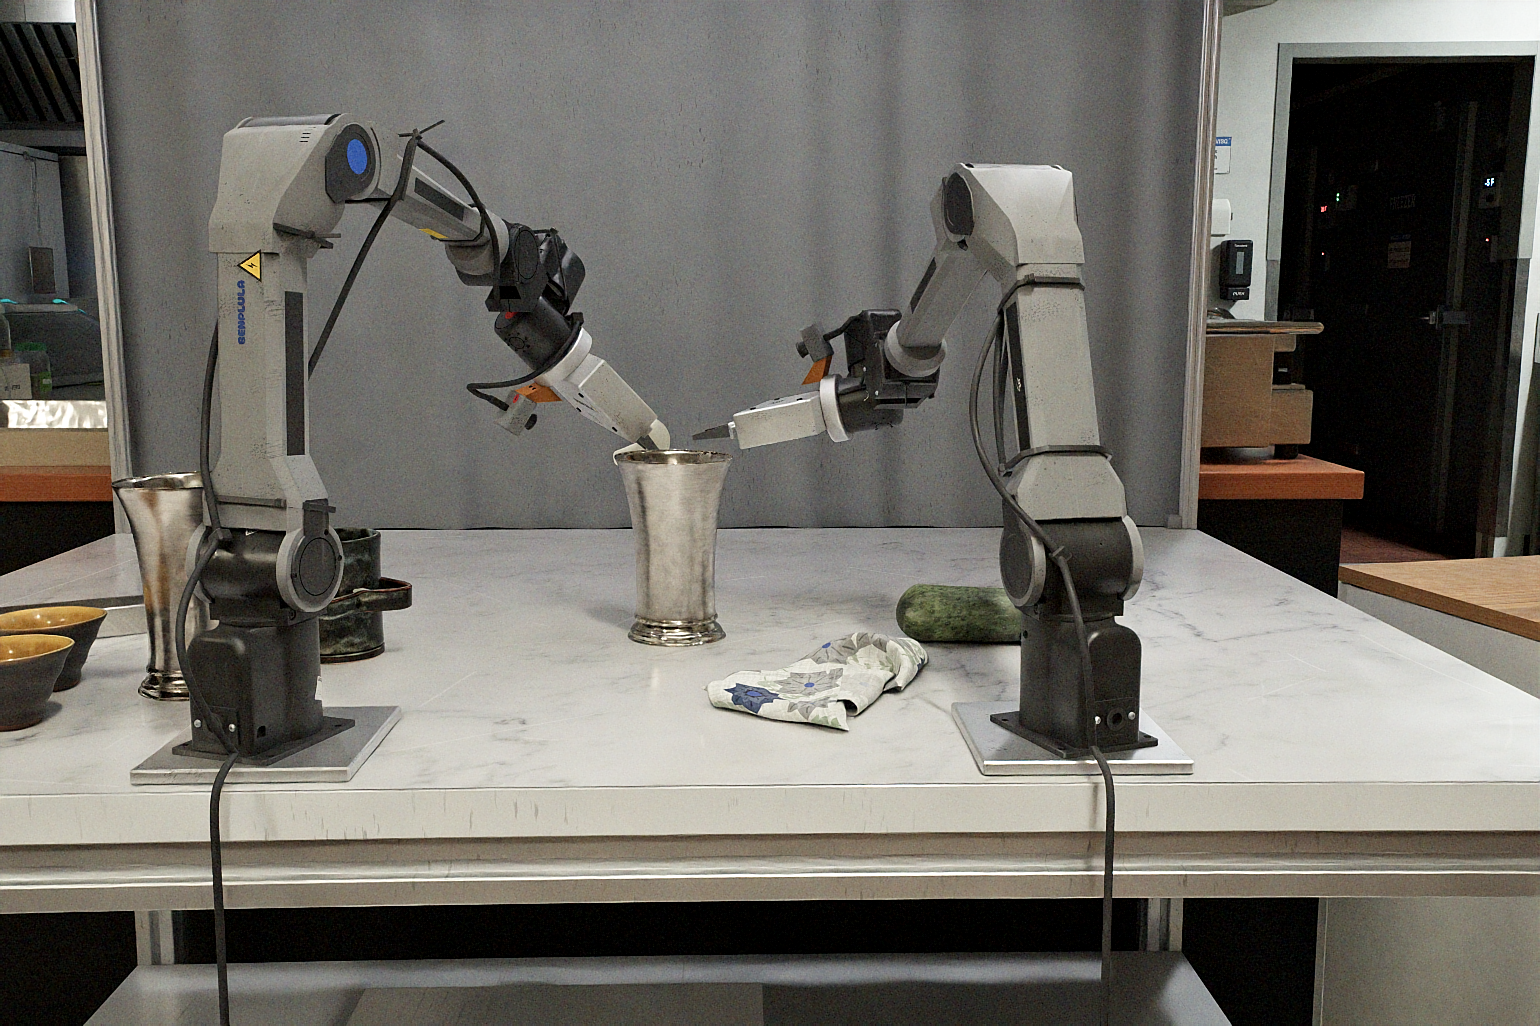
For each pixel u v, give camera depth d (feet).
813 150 6.117
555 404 6.272
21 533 6.559
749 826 3.004
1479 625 5.457
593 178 6.112
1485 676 3.867
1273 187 18.805
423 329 6.186
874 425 4.517
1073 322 3.238
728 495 6.337
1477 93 21.553
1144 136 6.165
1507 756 3.195
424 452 6.275
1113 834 2.905
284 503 3.048
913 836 3.051
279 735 3.113
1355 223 25.796
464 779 3.026
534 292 4.123
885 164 6.148
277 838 2.981
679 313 6.212
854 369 4.536
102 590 4.995
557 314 4.244
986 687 3.740
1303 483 6.546
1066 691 3.109
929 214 6.182
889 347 4.156
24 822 2.962
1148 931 6.457
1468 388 21.767
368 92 6.067
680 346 6.235
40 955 6.865
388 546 5.873
